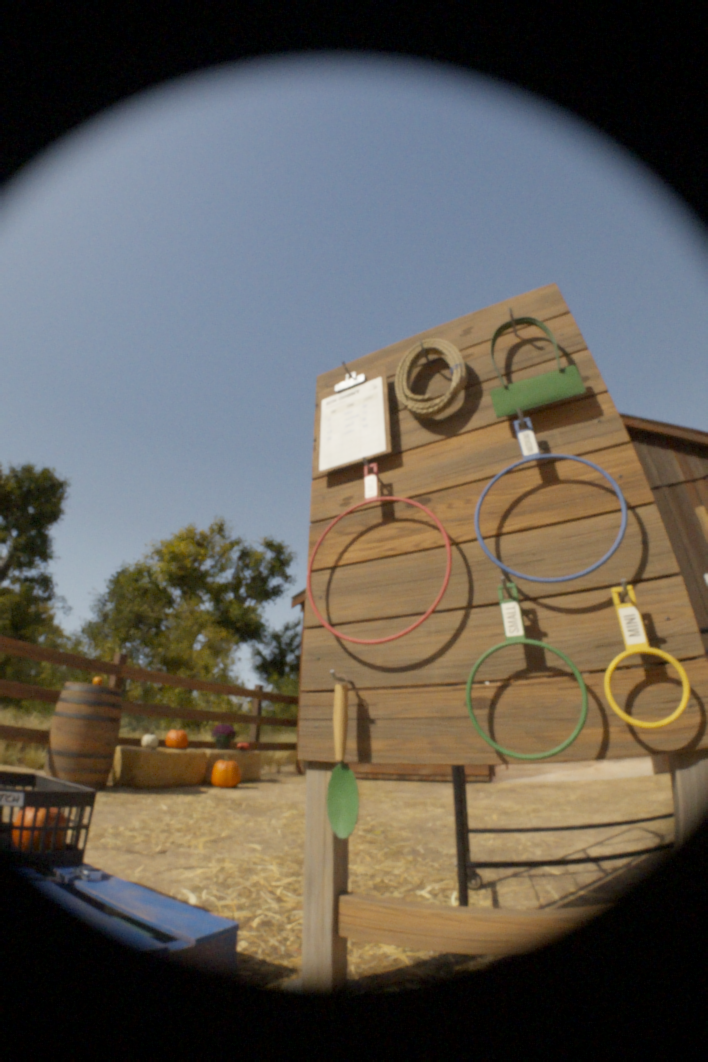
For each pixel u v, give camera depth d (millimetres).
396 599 909
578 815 2416
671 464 5080
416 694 801
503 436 952
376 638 893
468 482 949
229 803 3156
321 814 802
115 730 3456
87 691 3388
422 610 869
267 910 1139
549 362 974
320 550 1073
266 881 1414
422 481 1010
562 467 850
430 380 1141
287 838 2109
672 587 658
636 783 3441
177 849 1752
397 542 970
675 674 604
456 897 1241
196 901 1162
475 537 881
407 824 2499
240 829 2269
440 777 4865
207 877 1410
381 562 968
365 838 2141
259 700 6344
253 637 26544
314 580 1041
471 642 793
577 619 717
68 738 3157
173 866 1499
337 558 1035
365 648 895
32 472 26316
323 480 1177
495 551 847
